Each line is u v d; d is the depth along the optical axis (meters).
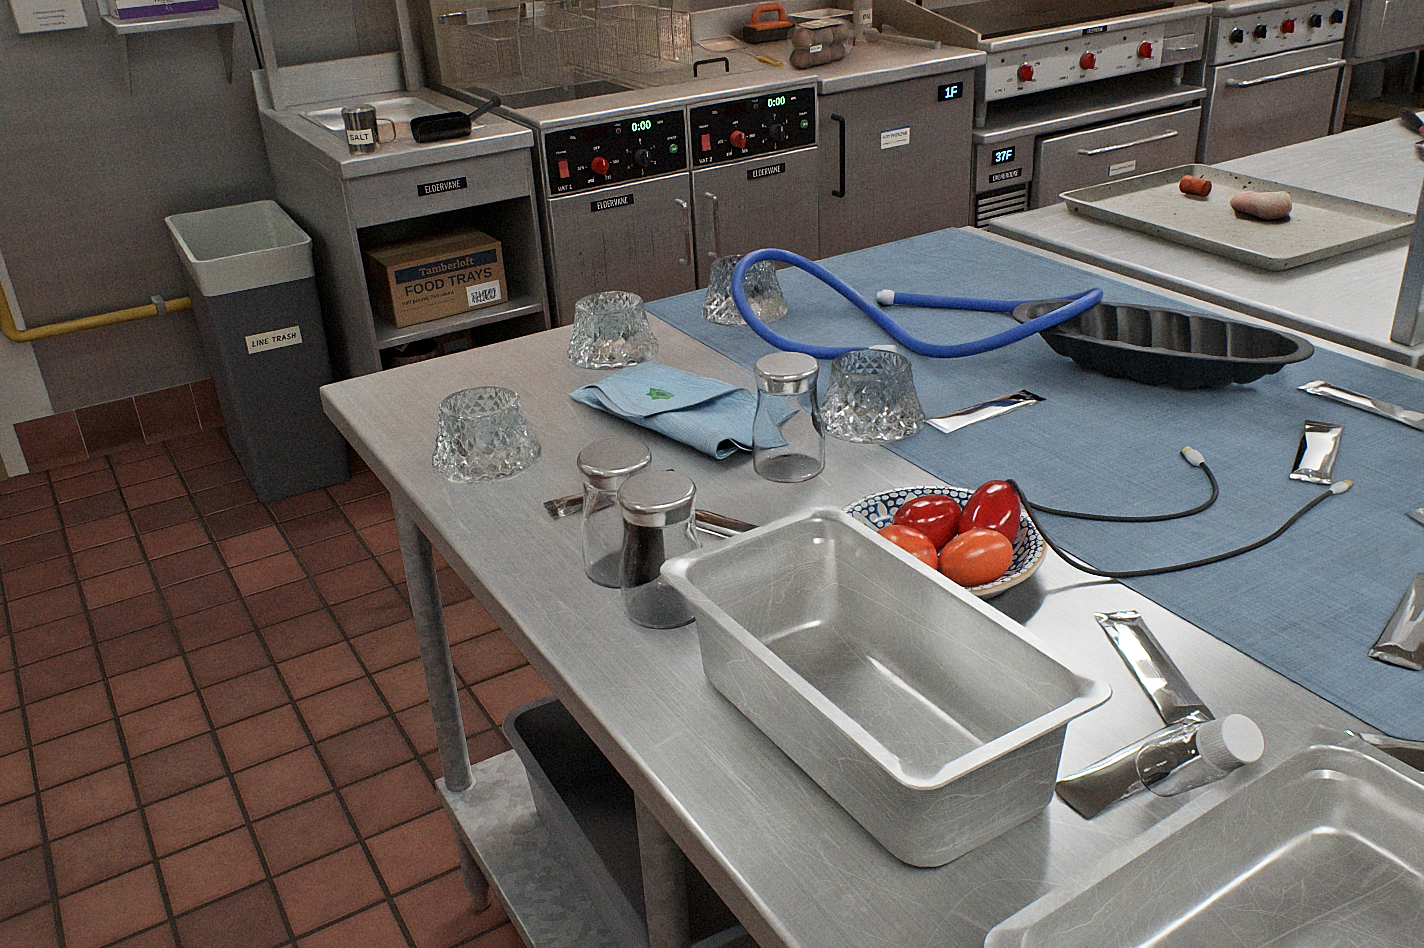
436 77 3.521
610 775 1.899
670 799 0.907
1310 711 0.954
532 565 1.204
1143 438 1.369
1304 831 0.839
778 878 0.832
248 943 1.979
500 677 2.563
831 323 1.731
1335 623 1.049
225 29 3.266
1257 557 1.145
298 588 2.914
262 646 2.714
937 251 1.987
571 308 3.206
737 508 1.282
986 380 1.531
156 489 3.409
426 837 2.164
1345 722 0.941
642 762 0.943
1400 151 2.362
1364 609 1.065
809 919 0.800
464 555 1.230
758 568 1.036
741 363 1.621
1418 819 0.792
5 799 2.317
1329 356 1.538
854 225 3.617
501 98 3.538
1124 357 1.474
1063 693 0.857
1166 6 4.082
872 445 1.393
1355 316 1.651
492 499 1.329
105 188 3.374
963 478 1.310
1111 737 0.939
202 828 2.218
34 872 2.146
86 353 3.502
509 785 1.897
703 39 3.855
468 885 1.979
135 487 3.428
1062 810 0.874
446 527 1.280
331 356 3.452
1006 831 0.855
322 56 3.528
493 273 3.172
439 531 1.282
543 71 3.497
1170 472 1.297
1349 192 2.148
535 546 1.236
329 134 3.048
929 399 1.490
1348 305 1.687
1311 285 1.762
